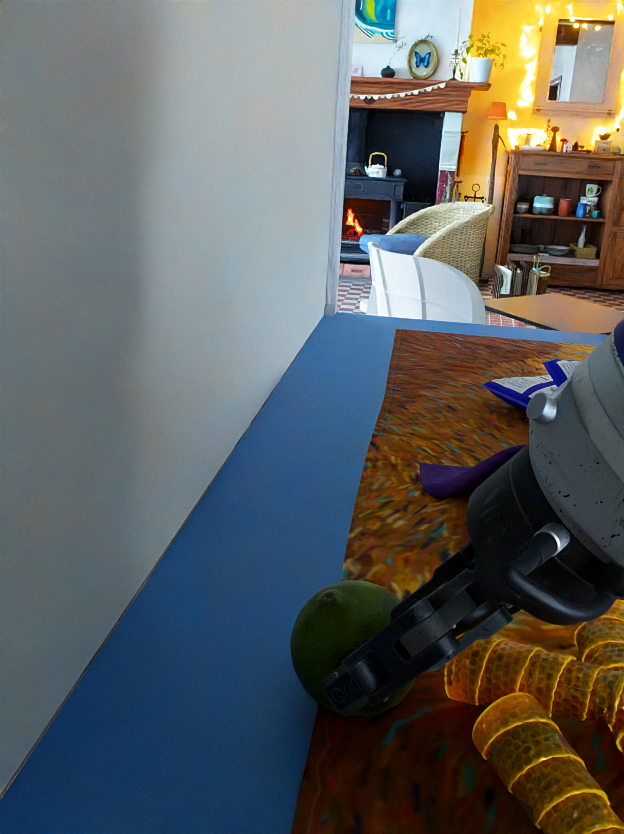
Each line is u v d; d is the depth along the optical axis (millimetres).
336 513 669
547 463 297
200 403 654
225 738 412
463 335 1328
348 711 386
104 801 368
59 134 363
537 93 6414
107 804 367
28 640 382
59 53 354
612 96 6342
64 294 385
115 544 488
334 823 362
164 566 573
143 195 477
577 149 6272
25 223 340
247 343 812
